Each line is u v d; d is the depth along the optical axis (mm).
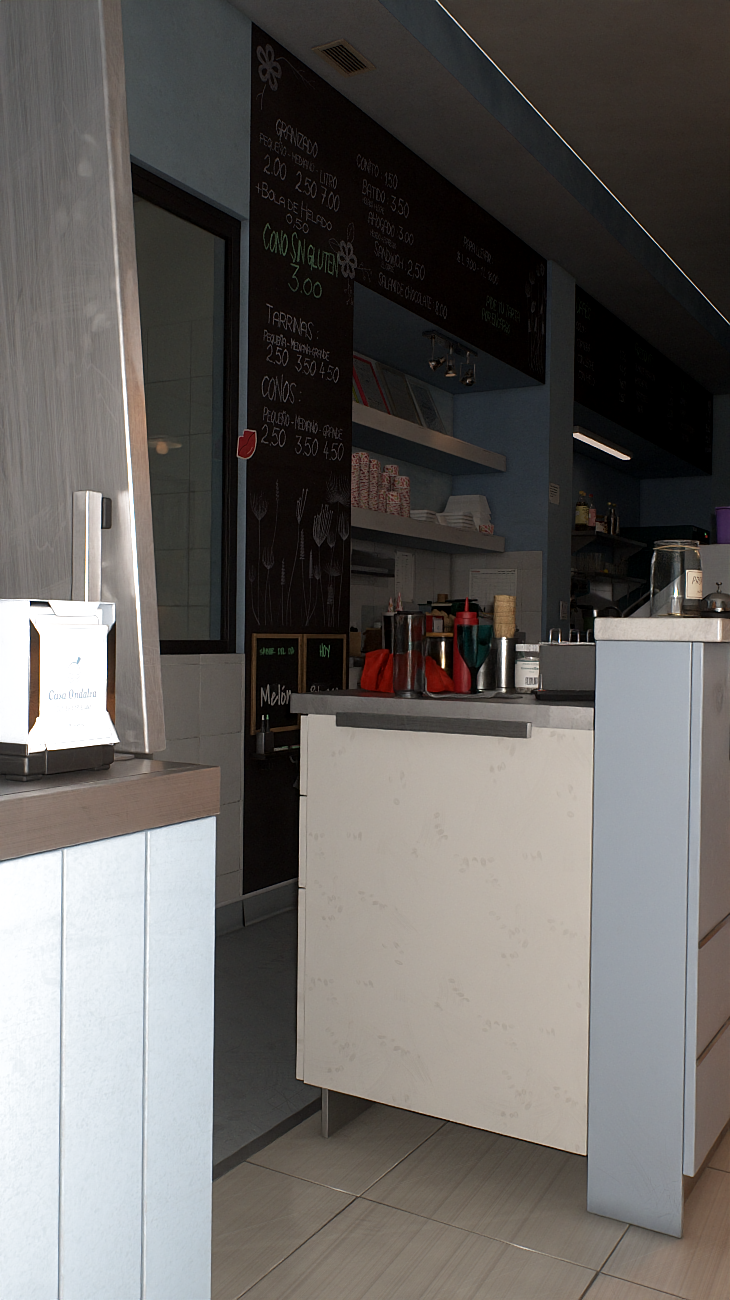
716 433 9575
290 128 4014
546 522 6209
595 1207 1963
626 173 5788
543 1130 2011
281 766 4044
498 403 6350
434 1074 2123
